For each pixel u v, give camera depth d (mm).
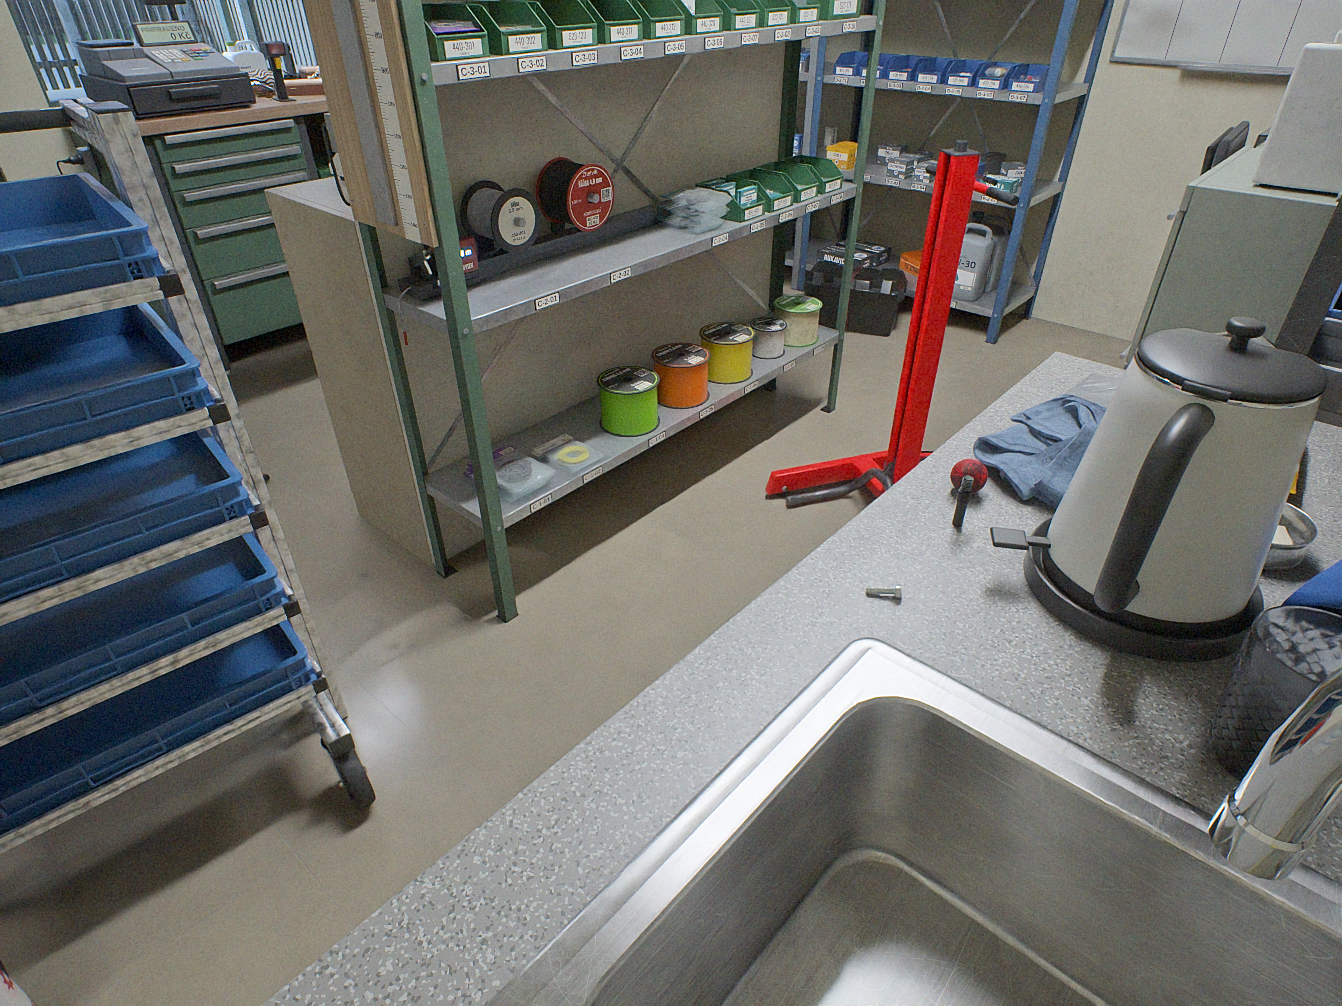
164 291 1016
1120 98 3050
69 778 1230
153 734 1289
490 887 481
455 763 1645
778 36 1920
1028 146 3333
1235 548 587
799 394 3004
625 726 580
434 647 1920
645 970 469
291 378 3140
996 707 588
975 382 3078
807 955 612
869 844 678
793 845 589
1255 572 610
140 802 1575
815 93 3424
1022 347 3346
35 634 1279
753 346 2560
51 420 1014
